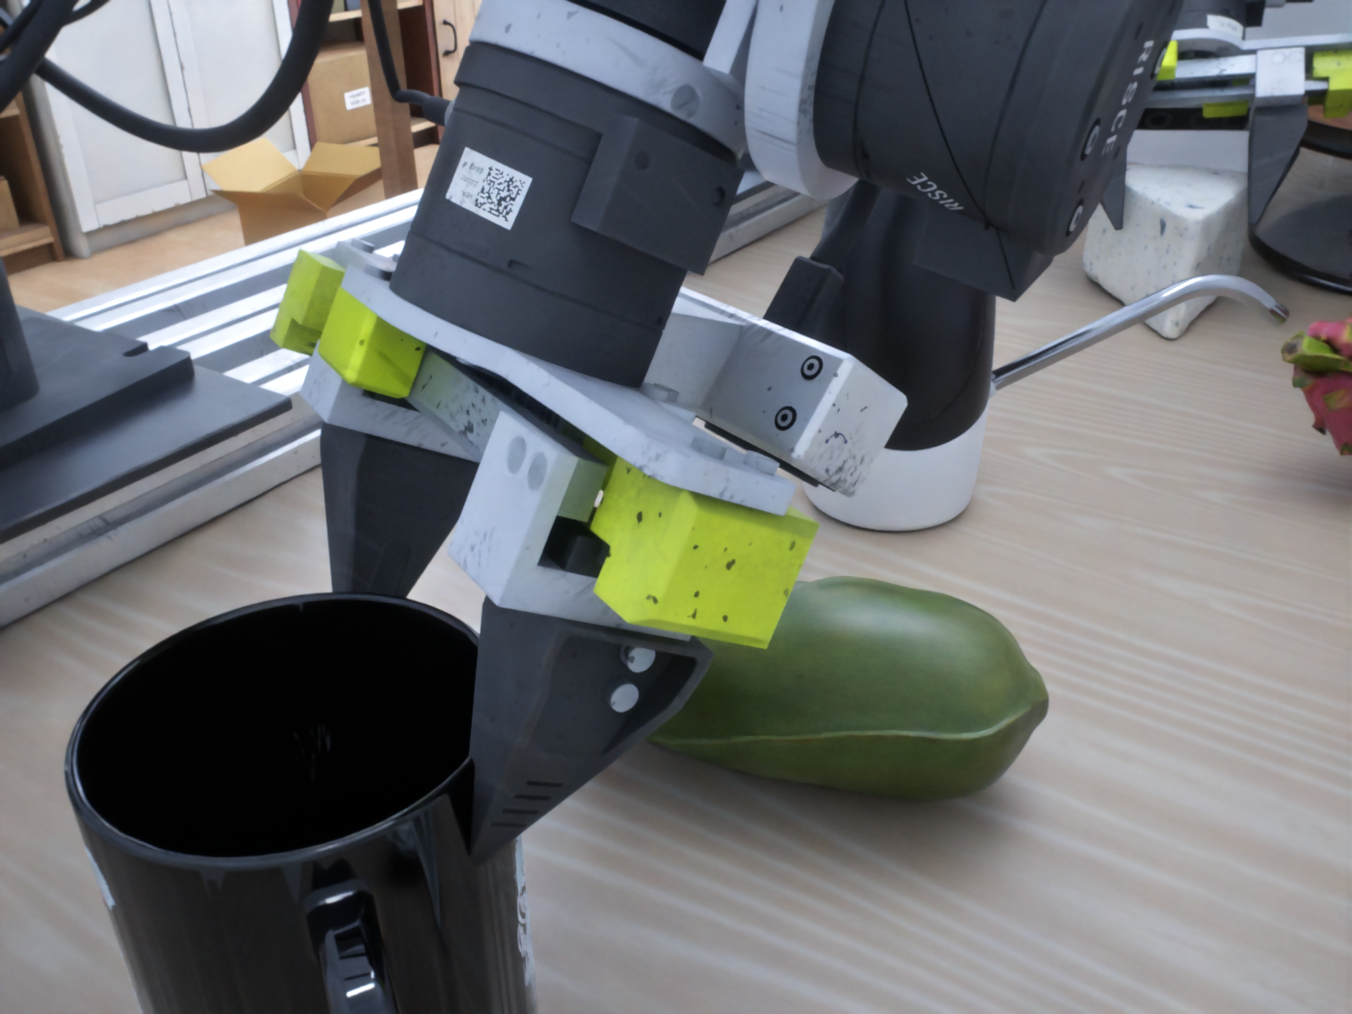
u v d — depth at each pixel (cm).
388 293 23.4
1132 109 21.9
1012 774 37.5
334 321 25.6
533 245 22.1
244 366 54.5
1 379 46.8
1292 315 69.9
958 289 44.8
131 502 48.1
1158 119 73.5
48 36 32.1
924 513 49.0
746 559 19.4
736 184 22.3
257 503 52.1
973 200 20.8
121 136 322.0
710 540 18.9
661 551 18.7
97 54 310.7
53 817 36.1
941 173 20.6
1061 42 18.4
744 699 34.2
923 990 30.7
